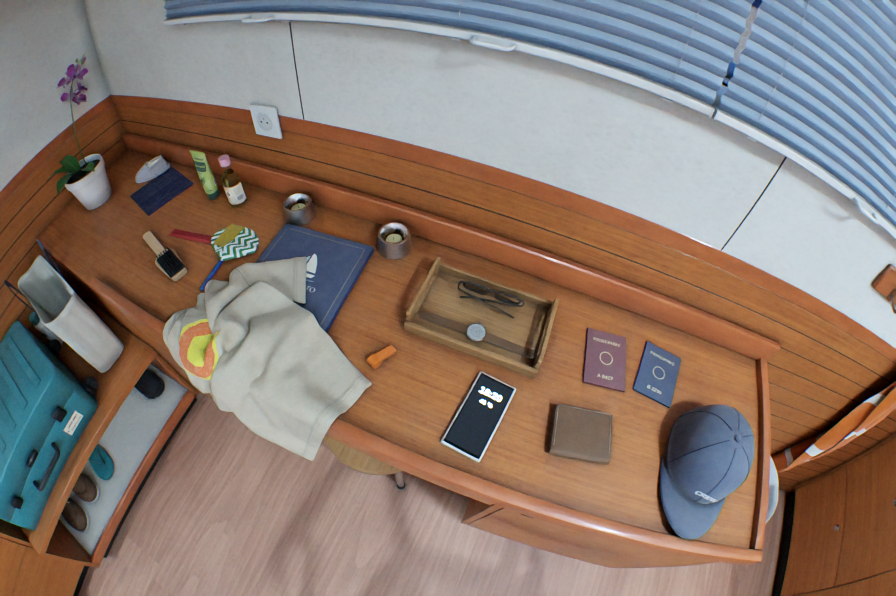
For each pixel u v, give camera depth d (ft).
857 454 2.696
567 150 2.024
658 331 2.567
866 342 1.827
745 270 2.041
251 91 2.488
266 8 1.850
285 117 2.576
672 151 1.758
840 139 1.154
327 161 2.780
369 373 2.266
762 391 2.236
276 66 2.253
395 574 3.508
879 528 1.684
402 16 1.703
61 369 2.570
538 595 3.409
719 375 2.367
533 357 2.374
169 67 2.528
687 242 2.108
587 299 2.697
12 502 1.675
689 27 1.240
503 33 1.609
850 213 1.397
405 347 2.386
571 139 1.964
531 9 1.471
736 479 1.640
